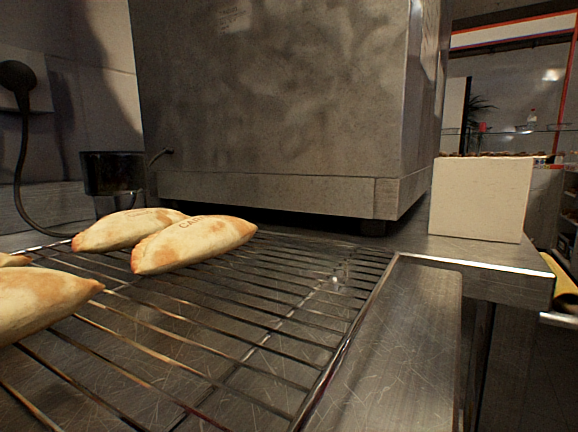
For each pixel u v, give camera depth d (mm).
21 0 437
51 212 476
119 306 225
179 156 528
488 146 4389
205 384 148
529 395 1246
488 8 4086
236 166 468
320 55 368
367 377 151
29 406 106
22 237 418
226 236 258
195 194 527
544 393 1255
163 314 213
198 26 453
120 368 124
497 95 4223
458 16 4269
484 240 381
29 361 165
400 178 359
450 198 390
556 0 3725
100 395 142
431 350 171
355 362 162
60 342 182
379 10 326
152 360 165
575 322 322
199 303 228
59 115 491
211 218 268
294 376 152
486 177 366
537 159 2802
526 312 300
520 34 3000
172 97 509
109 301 232
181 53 480
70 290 158
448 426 124
